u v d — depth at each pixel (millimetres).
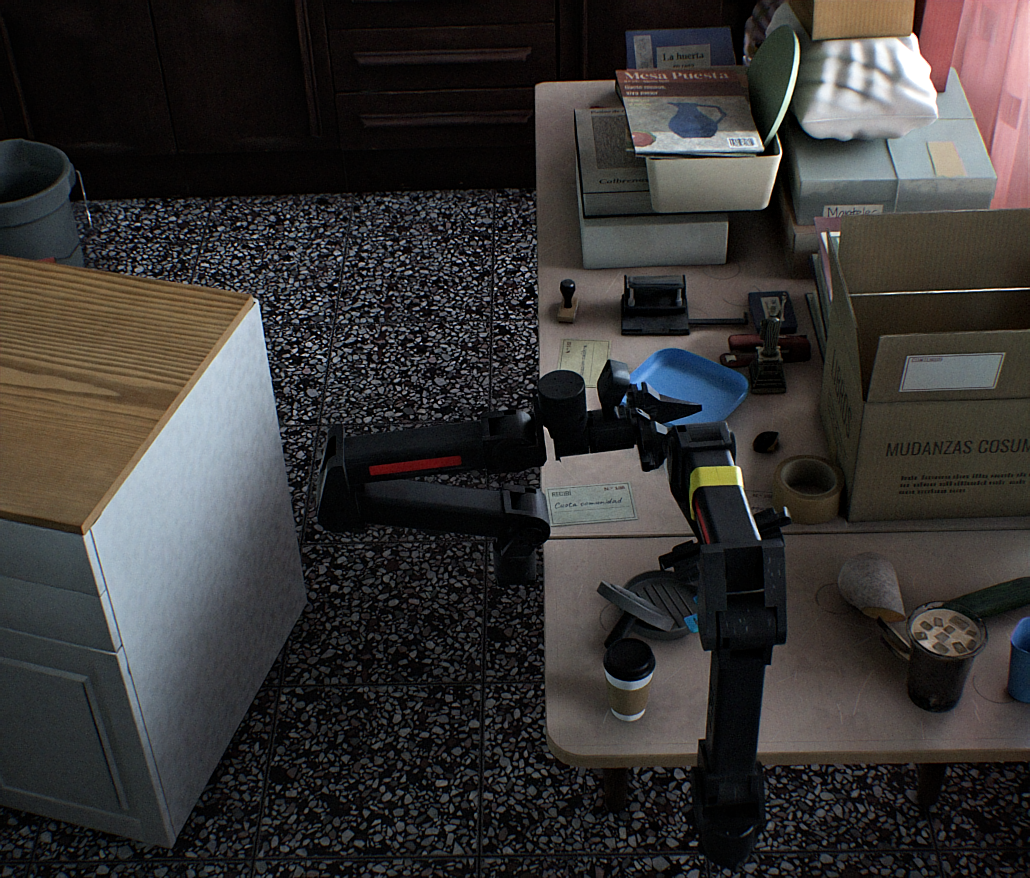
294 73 4236
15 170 4229
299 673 3141
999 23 2978
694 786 1847
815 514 2309
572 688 2105
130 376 2603
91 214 4479
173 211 4474
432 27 4149
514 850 2805
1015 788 2865
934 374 2136
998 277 2357
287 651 3186
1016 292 2373
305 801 2903
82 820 2864
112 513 2414
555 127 3240
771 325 2496
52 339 2690
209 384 2665
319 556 3391
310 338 3989
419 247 4286
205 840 2847
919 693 2041
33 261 2876
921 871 2740
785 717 2054
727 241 2898
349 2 4104
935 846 2778
